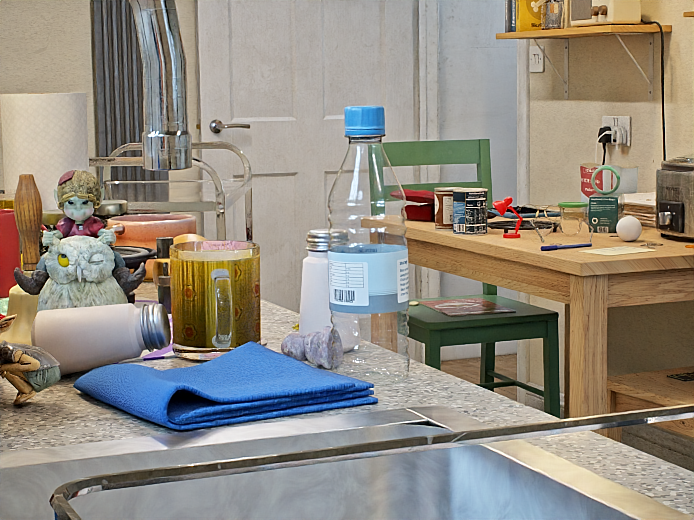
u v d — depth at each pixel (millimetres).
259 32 5349
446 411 1052
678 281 3239
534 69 4741
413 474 1014
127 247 1597
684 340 4084
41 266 1258
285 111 5426
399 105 5596
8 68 5133
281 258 5479
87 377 1136
